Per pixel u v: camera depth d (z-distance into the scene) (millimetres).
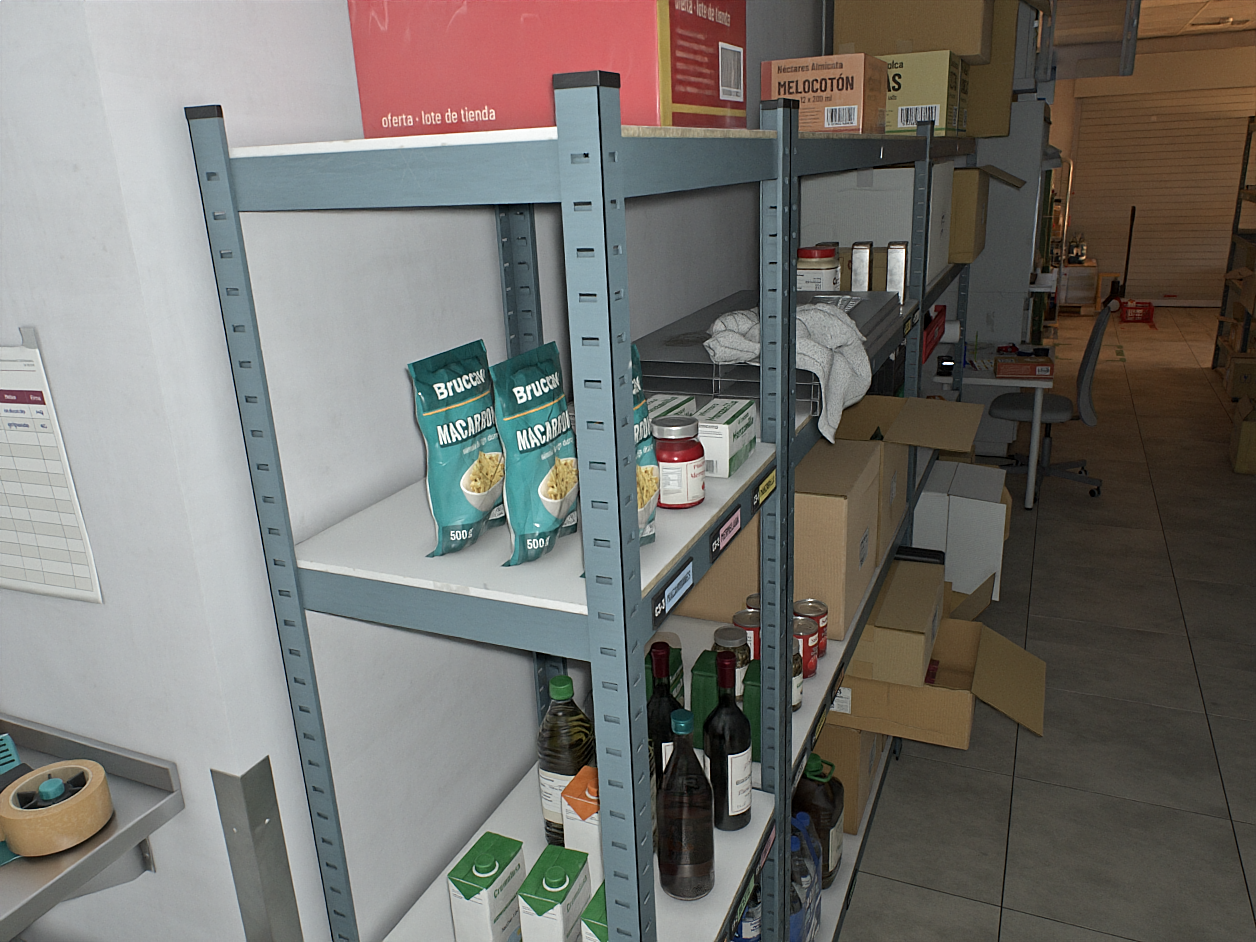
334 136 1135
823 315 1640
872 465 2249
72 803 1030
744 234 2633
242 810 1100
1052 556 4639
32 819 1010
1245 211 10667
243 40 1000
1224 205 10729
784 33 2819
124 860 1187
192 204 959
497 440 1101
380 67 1086
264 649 1104
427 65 1062
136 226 903
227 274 973
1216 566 4450
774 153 1239
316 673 1189
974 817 2862
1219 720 3280
